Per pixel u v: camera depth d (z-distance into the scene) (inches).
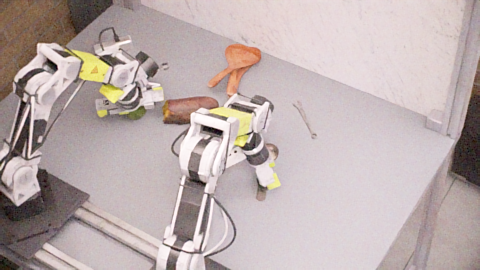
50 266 67.07
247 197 72.64
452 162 112.09
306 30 79.88
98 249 69.57
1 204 70.72
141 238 68.31
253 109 64.50
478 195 110.80
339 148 76.10
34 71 63.41
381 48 75.74
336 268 67.08
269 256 68.21
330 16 76.70
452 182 112.56
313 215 70.91
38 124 64.90
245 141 66.14
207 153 57.64
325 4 76.01
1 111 81.74
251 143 67.51
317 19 77.96
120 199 73.21
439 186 81.64
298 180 73.70
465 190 111.49
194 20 88.99
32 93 62.84
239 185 73.64
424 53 73.11
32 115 63.19
